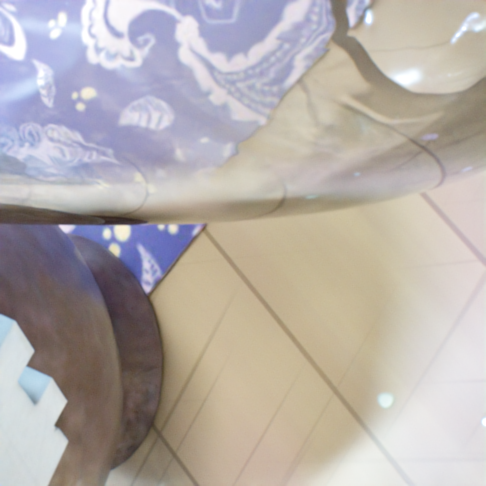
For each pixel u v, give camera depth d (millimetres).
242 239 228
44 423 78
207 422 234
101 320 204
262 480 227
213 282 232
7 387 69
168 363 240
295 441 222
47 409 77
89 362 194
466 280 199
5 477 75
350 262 213
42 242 197
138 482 246
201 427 235
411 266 206
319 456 219
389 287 209
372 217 210
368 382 212
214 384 233
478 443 199
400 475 208
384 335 210
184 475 238
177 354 238
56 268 196
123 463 248
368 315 211
